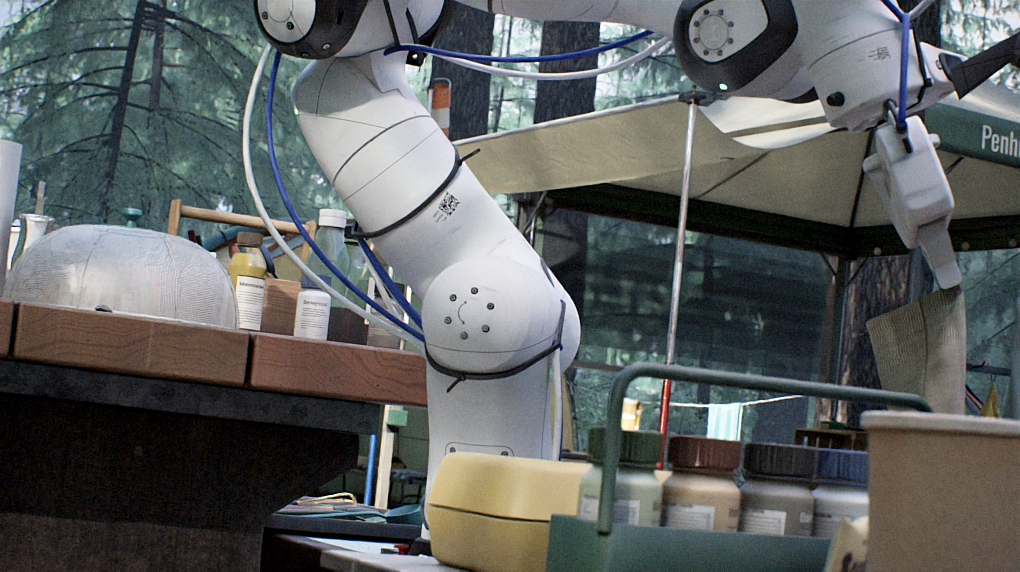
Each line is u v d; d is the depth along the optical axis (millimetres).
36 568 2375
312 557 3060
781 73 1430
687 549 964
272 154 1633
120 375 2454
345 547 3067
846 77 1362
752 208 9717
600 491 947
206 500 2488
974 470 722
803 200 9640
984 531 720
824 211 9807
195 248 2548
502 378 1549
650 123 6740
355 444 2591
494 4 1546
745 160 9107
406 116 1655
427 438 14535
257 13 1616
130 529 2437
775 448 1018
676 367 964
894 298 10284
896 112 1289
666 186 9388
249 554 2513
